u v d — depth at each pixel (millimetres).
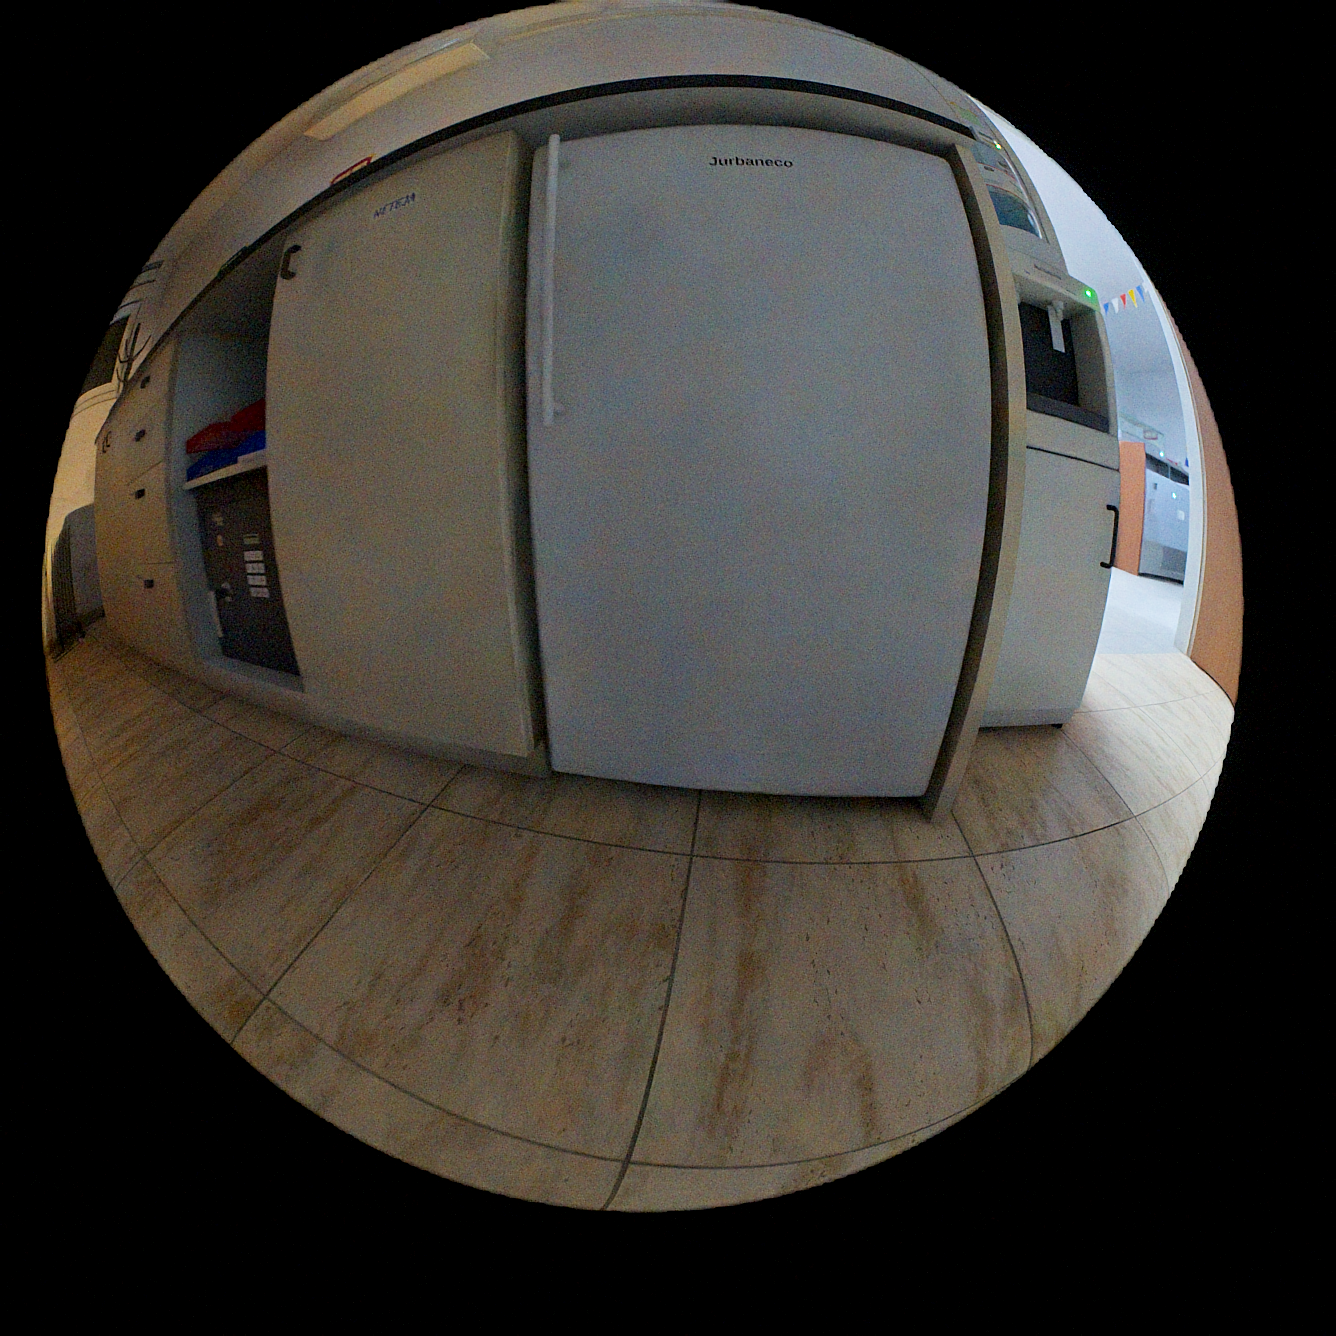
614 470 448
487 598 500
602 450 444
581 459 451
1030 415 502
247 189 883
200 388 634
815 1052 236
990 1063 143
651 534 459
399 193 375
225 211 930
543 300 370
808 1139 145
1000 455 371
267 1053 132
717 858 475
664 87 274
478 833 507
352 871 414
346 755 637
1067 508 520
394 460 476
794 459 411
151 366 545
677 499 444
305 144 799
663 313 394
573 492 462
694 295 383
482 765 641
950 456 376
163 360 528
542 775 622
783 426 404
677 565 463
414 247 397
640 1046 260
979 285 314
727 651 478
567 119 331
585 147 345
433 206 377
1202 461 568
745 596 458
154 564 685
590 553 477
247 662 754
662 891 431
